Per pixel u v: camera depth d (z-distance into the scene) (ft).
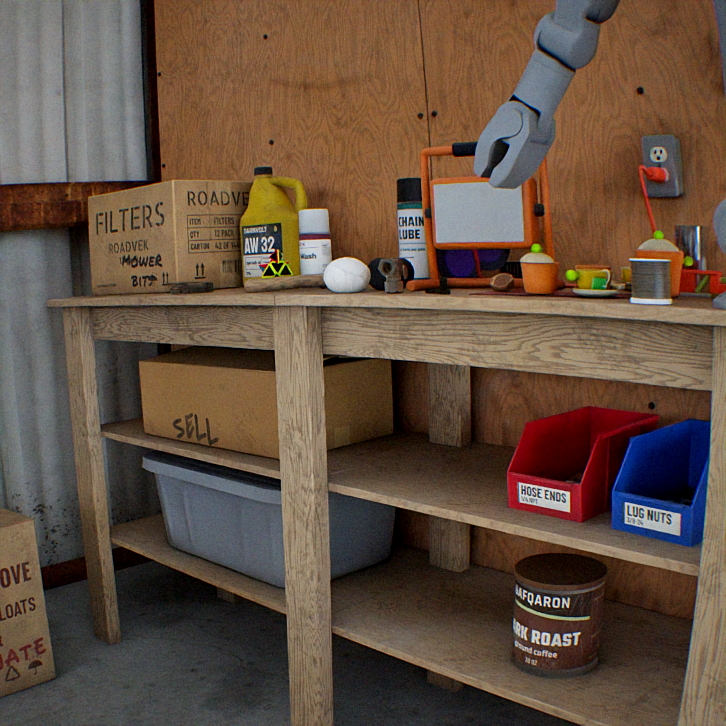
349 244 6.869
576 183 5.184
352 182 6.708
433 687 6.578
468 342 4.271
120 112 9.009
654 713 3.995
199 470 6.470
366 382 6.287
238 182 6.743
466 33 5.550
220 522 6.524
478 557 6.415
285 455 5.334
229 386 6.146
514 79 5.350
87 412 7.229
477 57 5.534
